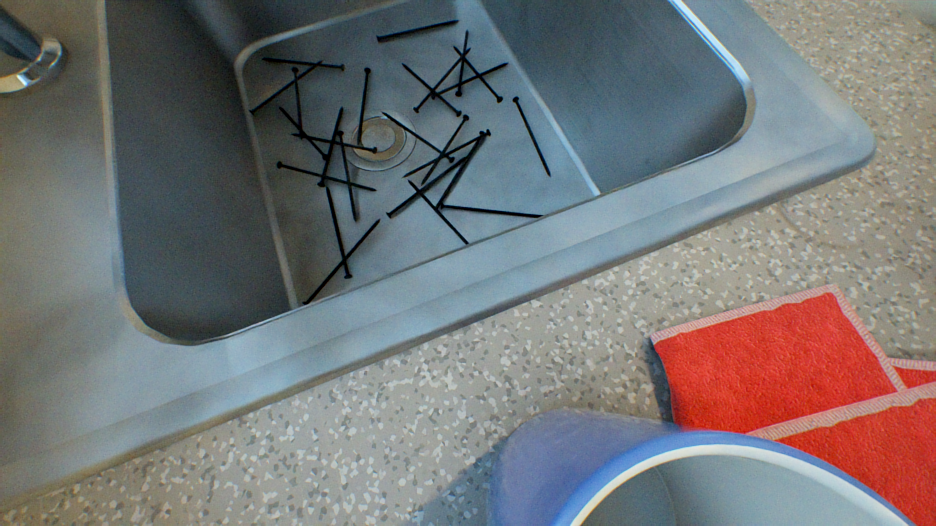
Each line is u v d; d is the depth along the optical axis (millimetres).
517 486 91
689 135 252
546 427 115
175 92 298
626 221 178
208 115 338
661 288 168
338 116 420
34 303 175
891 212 177
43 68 221
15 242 187
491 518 108
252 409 155
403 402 155
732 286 167
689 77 240
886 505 58
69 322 171
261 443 152
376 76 445
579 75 344
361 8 480
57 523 144
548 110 413
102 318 171
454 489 143
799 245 173
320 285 346
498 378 157
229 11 428
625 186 187
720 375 150
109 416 155
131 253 191
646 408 151
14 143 209
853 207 179
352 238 370
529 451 104
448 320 163
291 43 470
